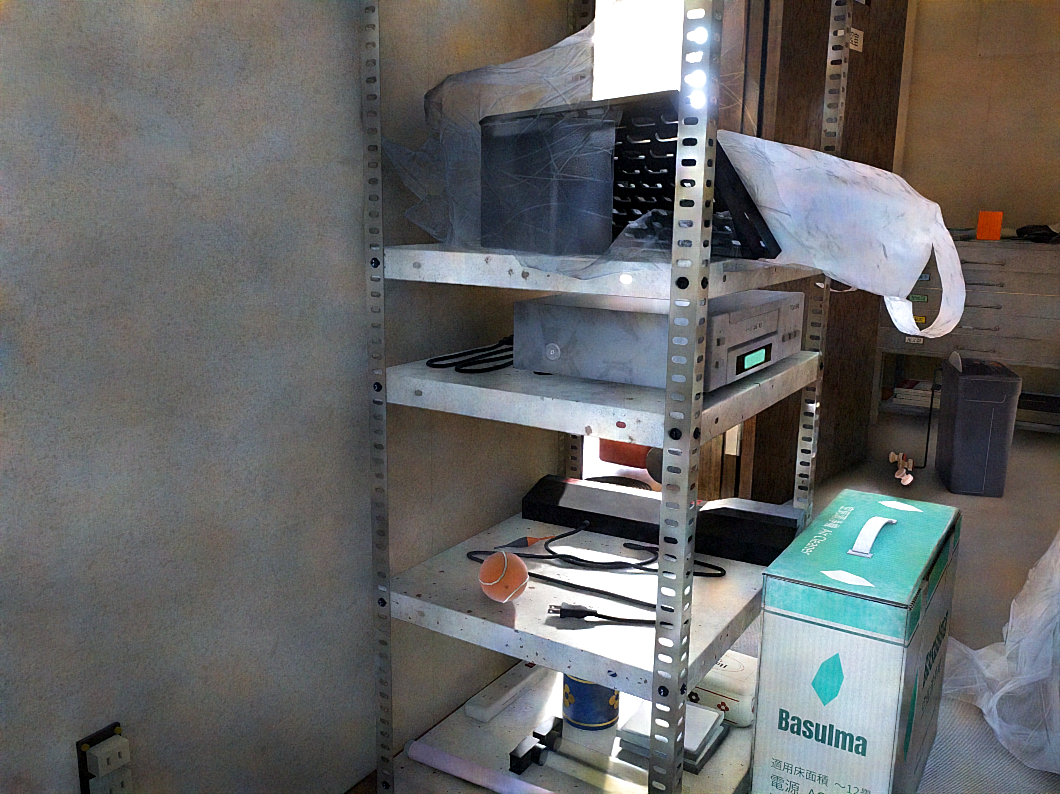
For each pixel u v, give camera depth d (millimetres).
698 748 1356
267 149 1060
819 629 1211
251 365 1079
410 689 1424
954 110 3929
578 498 1549
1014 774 1485
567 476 1731
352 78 1161
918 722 1341
